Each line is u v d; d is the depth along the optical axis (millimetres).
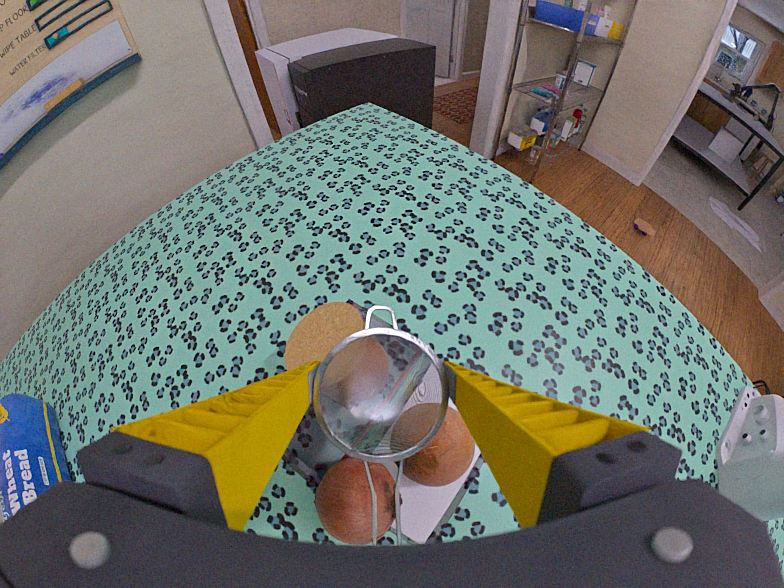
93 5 206
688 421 227
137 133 506
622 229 1433
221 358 304
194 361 301
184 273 377
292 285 357
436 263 367
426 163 490
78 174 438
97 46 281
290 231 410
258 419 70
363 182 465
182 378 289
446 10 2101
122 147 497
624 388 263
